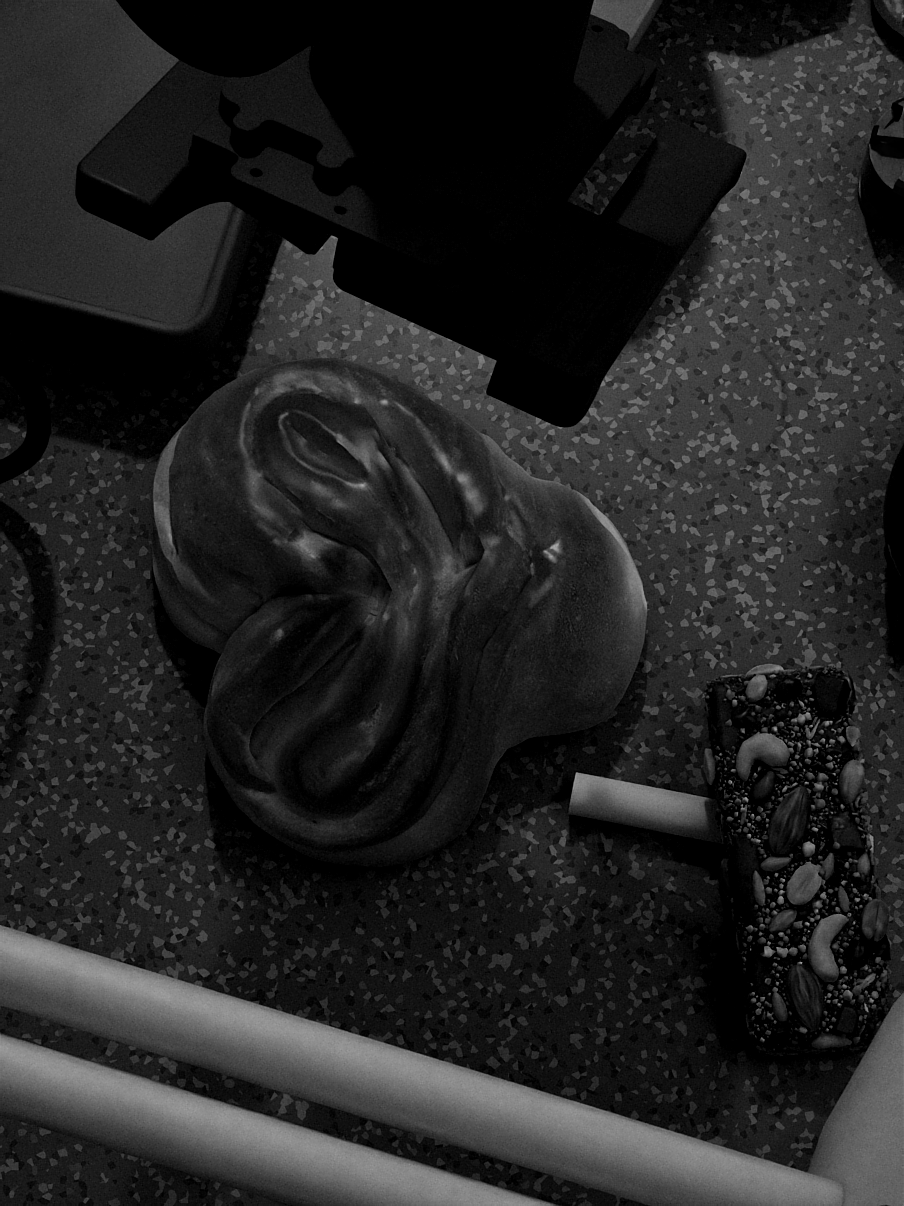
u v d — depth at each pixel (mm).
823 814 687
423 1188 275
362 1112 280
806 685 690
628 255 525
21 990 280
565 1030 703
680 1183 276
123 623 744
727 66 789
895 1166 277
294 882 719
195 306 768
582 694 703
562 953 710
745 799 687
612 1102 697
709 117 784
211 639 722
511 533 700
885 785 720
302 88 516
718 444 752
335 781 689
